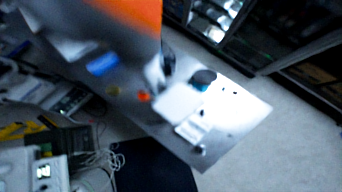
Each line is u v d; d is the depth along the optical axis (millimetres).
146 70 270
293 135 1449
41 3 104
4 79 674
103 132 1457
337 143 1428
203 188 1320
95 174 1199
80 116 1502
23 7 105
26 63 818
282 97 1558
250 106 664
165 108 442
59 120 1490
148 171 1349
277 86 1593
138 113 655
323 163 1378
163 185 1317
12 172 660
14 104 898
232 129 636
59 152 1000
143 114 654
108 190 1207
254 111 658
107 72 711
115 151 1397
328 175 1350
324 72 1170
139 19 138
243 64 1473
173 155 1387
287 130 1463
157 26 172
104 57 668
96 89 687
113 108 1525
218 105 666
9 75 679
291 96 1561
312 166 1371
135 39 163
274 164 1376
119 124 1479
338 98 1280
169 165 1363
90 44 154
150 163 1367
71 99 1168
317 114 1507
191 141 570
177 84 451
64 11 111
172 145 618
